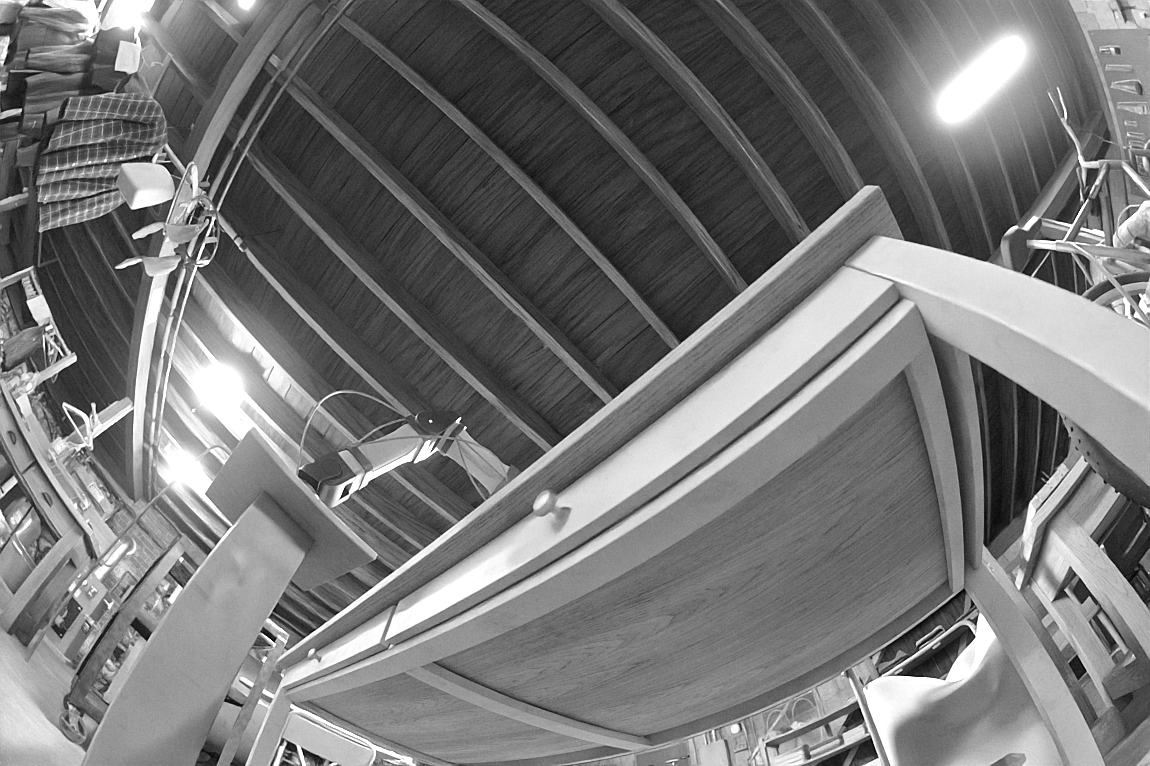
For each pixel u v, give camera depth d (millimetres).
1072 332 108
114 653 1278
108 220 1416
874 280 298
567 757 837
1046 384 136
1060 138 989
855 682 634
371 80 1351
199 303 1793
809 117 1309
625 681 562
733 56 1317
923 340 276
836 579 451
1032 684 223
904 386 320
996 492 2540
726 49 1303
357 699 707
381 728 827
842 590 466
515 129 1503
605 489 410
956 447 375
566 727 638
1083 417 105
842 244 346
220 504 433
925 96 1152
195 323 1727
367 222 1664
